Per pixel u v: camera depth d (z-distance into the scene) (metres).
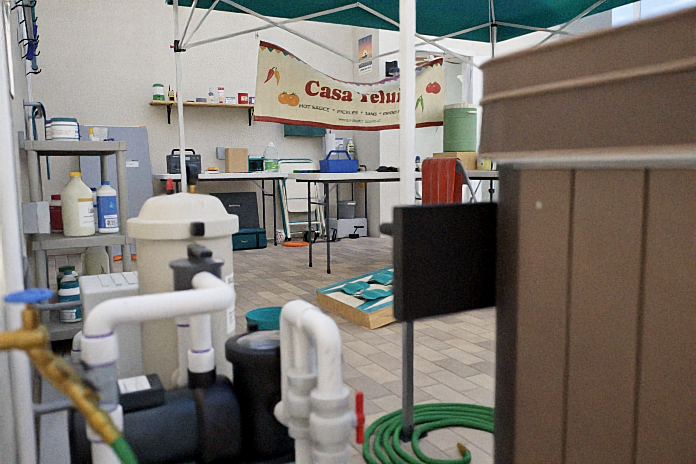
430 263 0.910
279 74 4.391
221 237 1.603
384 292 2.945
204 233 1.494
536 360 0.818
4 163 0.913
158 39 5.558
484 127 0.860
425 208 0.895
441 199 3.959
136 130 5.386
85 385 0.764
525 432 0.847
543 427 0.814
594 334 0.726
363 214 6.577
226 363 1.646
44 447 1.498
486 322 2.828
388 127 4.926
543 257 0.794
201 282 1.223
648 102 0.612
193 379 1.336
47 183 5.225
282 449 1.395
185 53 5.689
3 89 0.905
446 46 6.444
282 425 1.385
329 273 4.195
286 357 1.265
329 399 1.077
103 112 5.389
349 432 1.106
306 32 6.271
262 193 6.003
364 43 6.297
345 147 6.536
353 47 6.531
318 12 4.523
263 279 4.004
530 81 0.760
